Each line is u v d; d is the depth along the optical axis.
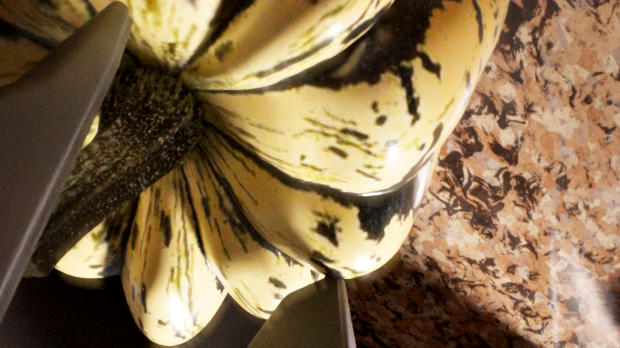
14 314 0.295
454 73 0.093
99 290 0.349
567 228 0.265
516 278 0.297
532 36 0.203
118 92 0.107
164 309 0.130
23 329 0.297
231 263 0.123
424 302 0.326
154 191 0.124
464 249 0.288
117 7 0.079
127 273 0.133
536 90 0.218
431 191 0.265
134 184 0.103
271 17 0.079
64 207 0.085
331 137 0.095
